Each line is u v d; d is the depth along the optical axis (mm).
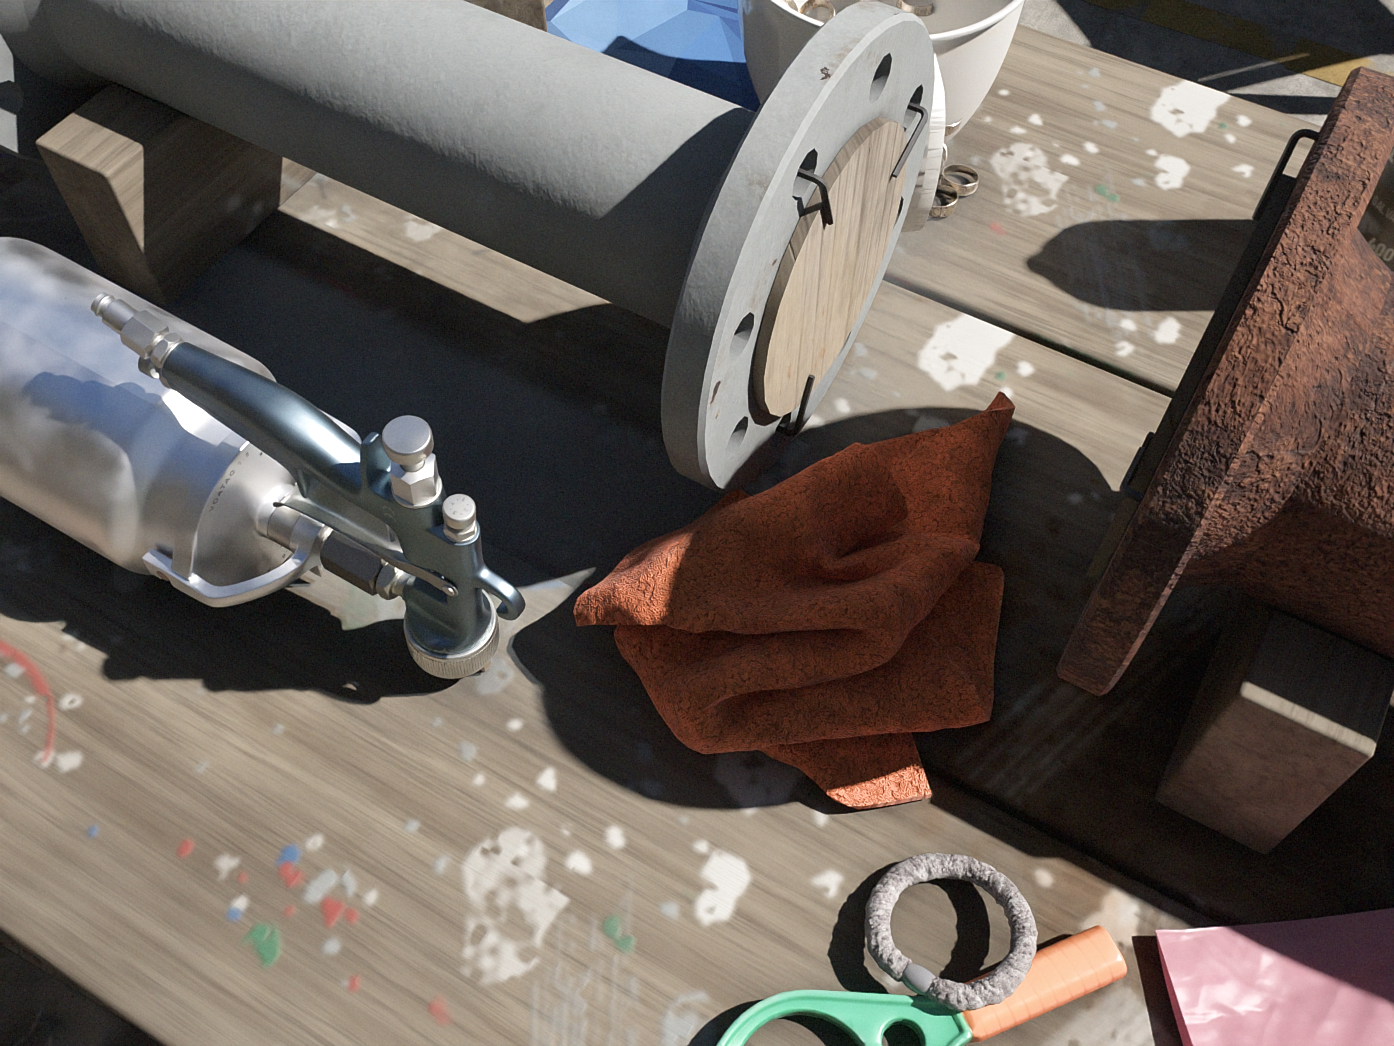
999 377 609
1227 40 1979
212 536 482
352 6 515
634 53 738
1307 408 380
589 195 480
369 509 438
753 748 476
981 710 486
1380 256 617
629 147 475
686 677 474
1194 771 463
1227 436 343
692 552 487
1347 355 381
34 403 476
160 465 474
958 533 532
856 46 422
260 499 494
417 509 421
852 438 588
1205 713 465
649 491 571
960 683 489
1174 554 359
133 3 542
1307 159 408
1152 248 656
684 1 765
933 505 543
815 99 410
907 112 515
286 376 604
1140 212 671
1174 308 634
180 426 476
